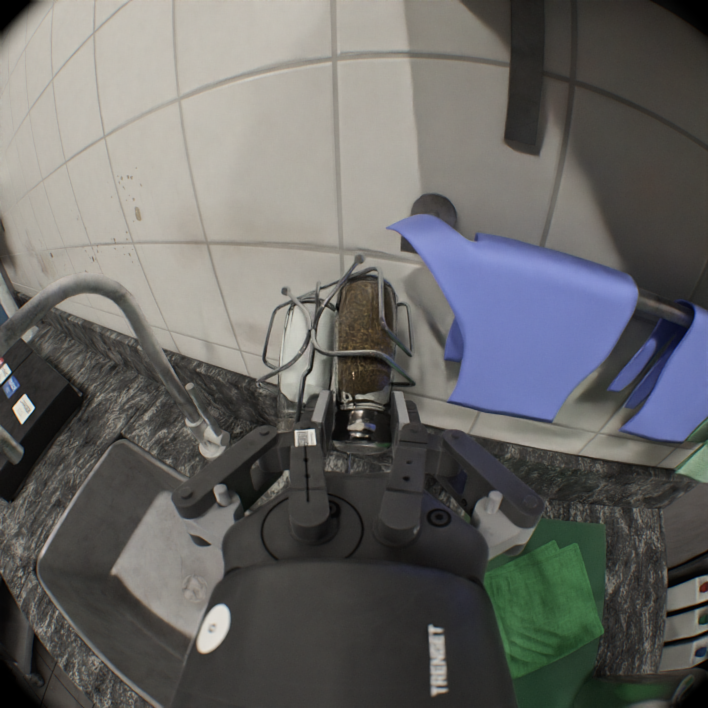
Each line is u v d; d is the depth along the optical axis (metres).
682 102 0.063
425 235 0.139
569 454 0.313
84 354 0.597
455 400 0.198
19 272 0.625
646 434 0.156
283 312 0.303
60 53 0.115
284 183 0.209
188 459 0.410
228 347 0.379
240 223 0.246
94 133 0.206
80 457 0.384
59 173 0.261
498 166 0.154
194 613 0.348
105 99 0.173
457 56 0.114
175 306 0.363
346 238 0.226
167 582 0.382
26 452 0.331
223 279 0.299
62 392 0.425
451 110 0.140
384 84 0.140
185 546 0.444
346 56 0.132
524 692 0.153
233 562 0.067
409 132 0.159
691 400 0.120
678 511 0.316
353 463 0.417
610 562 0.256
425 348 0.273
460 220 0.188
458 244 0.134
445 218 0.187
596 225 0.150
